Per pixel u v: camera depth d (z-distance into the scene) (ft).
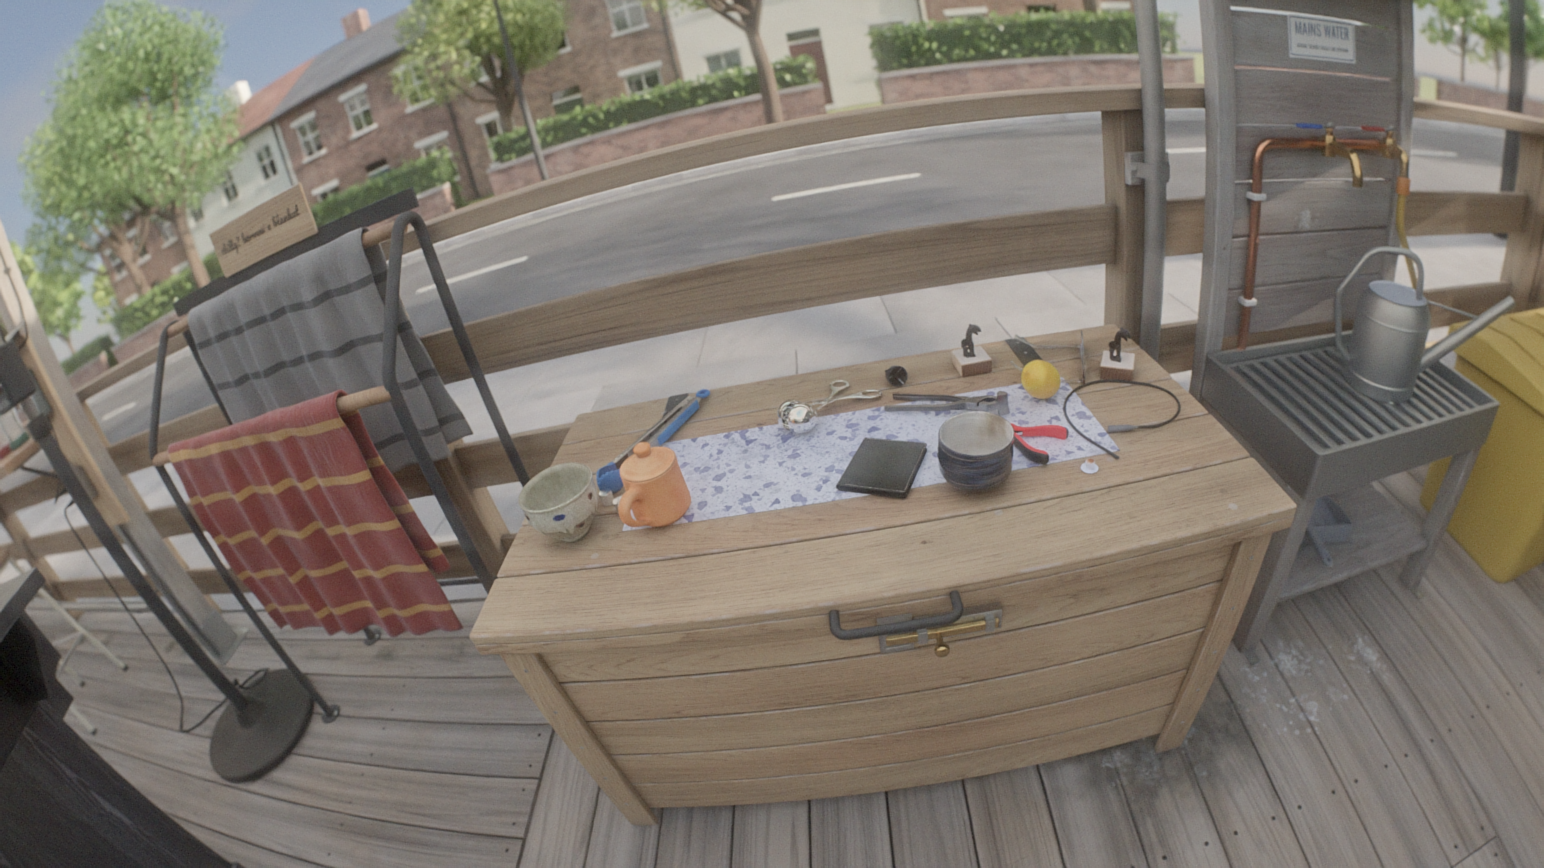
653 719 2.924
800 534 2.665
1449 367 2.751
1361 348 2.867
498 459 4.610
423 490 4.800
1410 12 2.171
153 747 4.334
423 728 4.429
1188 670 2.731
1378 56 2.435
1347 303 3.382
